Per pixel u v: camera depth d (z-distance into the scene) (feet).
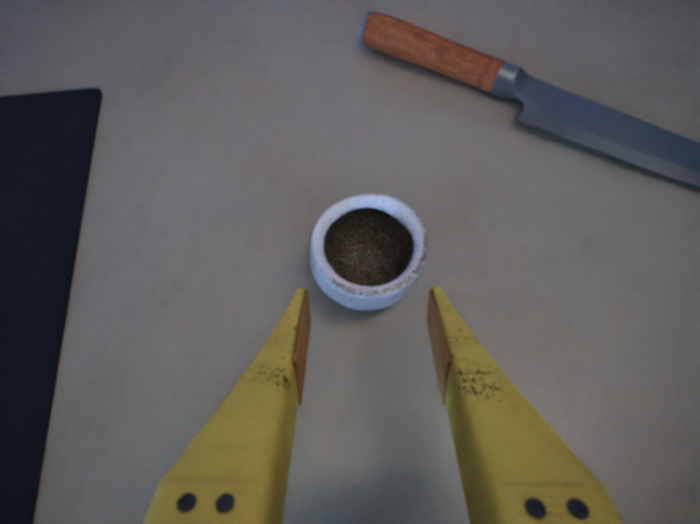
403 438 0.701
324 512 0.658
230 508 0.345
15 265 0.839
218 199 0.904
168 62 1.081
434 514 0.655
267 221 0.879
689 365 0.744
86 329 0.787
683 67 1.048
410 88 1.031
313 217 0.882
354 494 0.668
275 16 1.150
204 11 1.163
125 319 0.794
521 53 1.077
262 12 1.157
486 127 0.977
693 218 0.868
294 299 0.590
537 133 0.967
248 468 0.375
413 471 0.680
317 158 0.946
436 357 0.556
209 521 0.339
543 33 1.107
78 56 1.095
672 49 1.075
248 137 0.974
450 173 0.924
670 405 0.717
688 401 0.719
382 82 1.041
